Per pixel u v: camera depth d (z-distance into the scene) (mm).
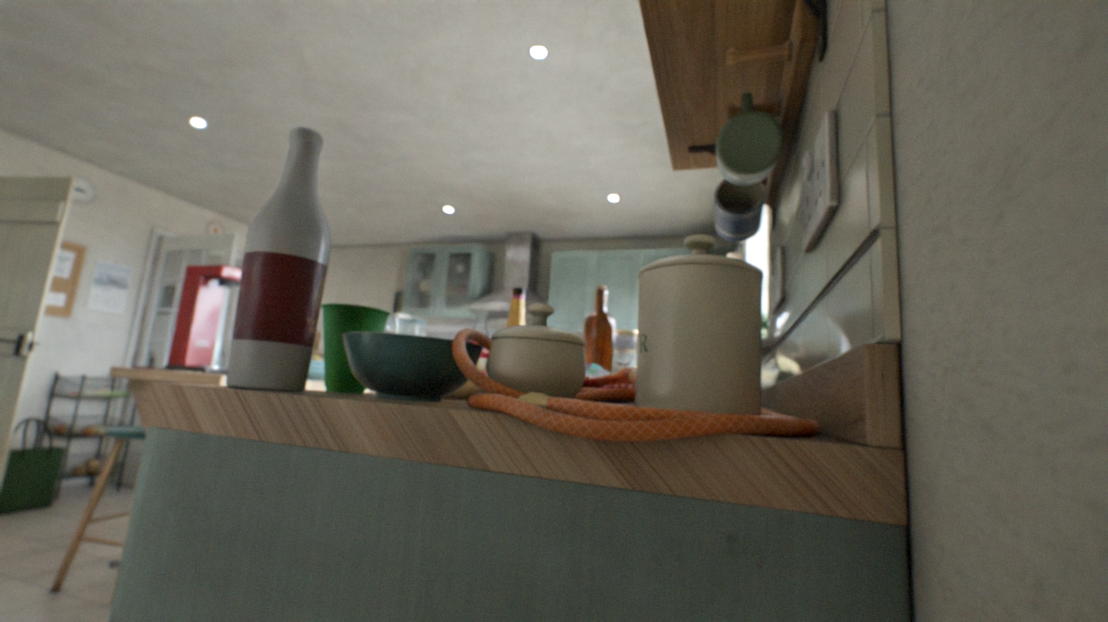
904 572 282
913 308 286
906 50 302
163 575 447
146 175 4119
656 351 414
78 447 3865
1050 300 166
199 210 4734
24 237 3074
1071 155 157
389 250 5599
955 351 234
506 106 2733
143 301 4270
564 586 338
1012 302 188
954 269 236
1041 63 173
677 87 858
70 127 3368
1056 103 165
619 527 334
